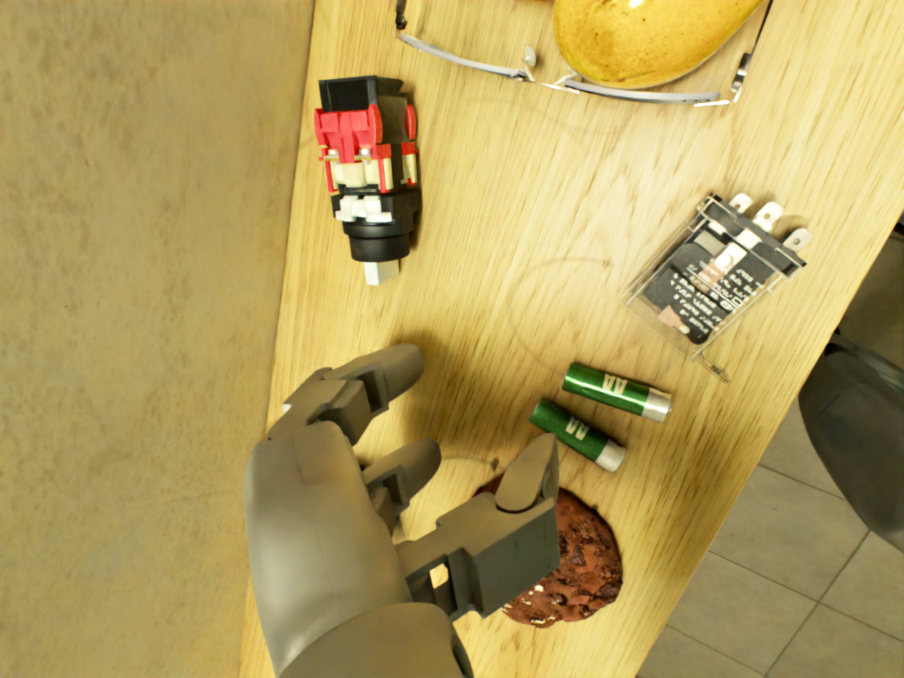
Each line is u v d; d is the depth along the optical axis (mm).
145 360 246
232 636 429
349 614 125
